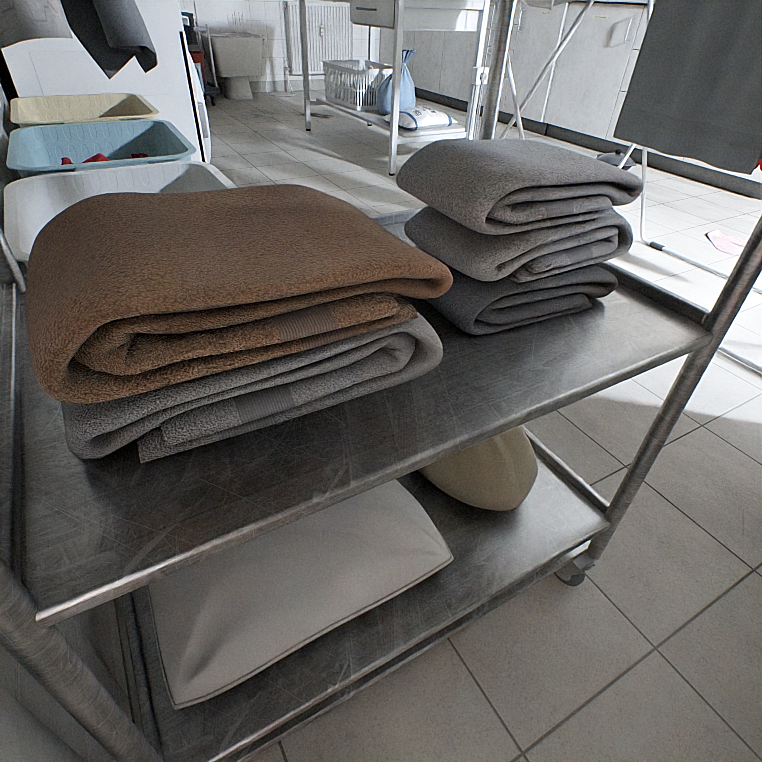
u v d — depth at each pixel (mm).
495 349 520
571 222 528
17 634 278
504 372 488
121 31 872
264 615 572
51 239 407
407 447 403
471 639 828
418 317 456
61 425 408
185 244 381
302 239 420
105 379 328
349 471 380
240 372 379
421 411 438
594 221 535
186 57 1716
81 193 955
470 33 4214
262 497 358
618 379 498
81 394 317
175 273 336
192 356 338
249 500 355
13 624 273
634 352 525
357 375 434
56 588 299
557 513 795
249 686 582
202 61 4225
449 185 486
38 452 384
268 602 580
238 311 349
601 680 786
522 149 554
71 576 305
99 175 955
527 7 3660
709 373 1457
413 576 647
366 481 376
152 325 323
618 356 518
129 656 725
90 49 957
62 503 347
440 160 518
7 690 337
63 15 733
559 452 1179
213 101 4350
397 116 2728
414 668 790
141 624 634
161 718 554
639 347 533
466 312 520
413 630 640
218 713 559
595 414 1293
